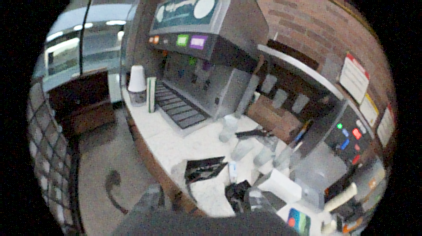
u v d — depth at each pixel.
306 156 0.399
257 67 0.710
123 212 0.518
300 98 0.579
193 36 0.310
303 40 0.410
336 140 0.266
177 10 0.305
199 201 0.272
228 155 0.473
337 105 0.278
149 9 0.385
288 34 0.461
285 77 0.605
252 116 0.866
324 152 0.322
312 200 0.303
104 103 1.008
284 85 0.629
